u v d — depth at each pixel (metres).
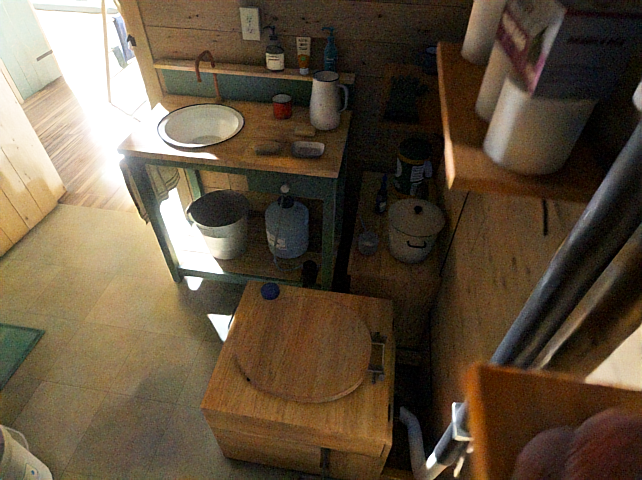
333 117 1.611
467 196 1.249
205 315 1.981
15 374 1.756
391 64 1.580
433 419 1.355
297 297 1.445
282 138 1.600
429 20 1.492
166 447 1.553
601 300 0.505
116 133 3.172
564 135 0.484
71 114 3.378
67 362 1.798
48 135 3.140
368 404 1.217
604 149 0.541
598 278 0.517
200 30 1.655
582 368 0.528
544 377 0.264
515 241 0.820
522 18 0.502
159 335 1.900
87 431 1.592
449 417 1.156
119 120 3.316
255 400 1.221
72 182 2.722
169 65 1.708
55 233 2.375
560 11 0.407
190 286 2.107
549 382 0.262
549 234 0.671
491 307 0.916
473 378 0.265
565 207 0.628
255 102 1.813
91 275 2.153
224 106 1.769
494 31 0.728
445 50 0.830
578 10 0.398
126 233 2.381
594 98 0.456
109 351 1.838
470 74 0.747
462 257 1.240
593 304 0.521
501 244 0.901
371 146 1.903
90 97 3.598
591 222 0.427
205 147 1.548
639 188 0.377
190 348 1.853
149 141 1.574
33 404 1.664
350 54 1.624
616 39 0.412
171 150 1.531
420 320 1.702
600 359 0.492
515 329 0.587
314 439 1.235
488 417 0.245
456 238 1.354
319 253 2.140
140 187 1.682
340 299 1.491
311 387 1.210
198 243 2.183
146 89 1.878
